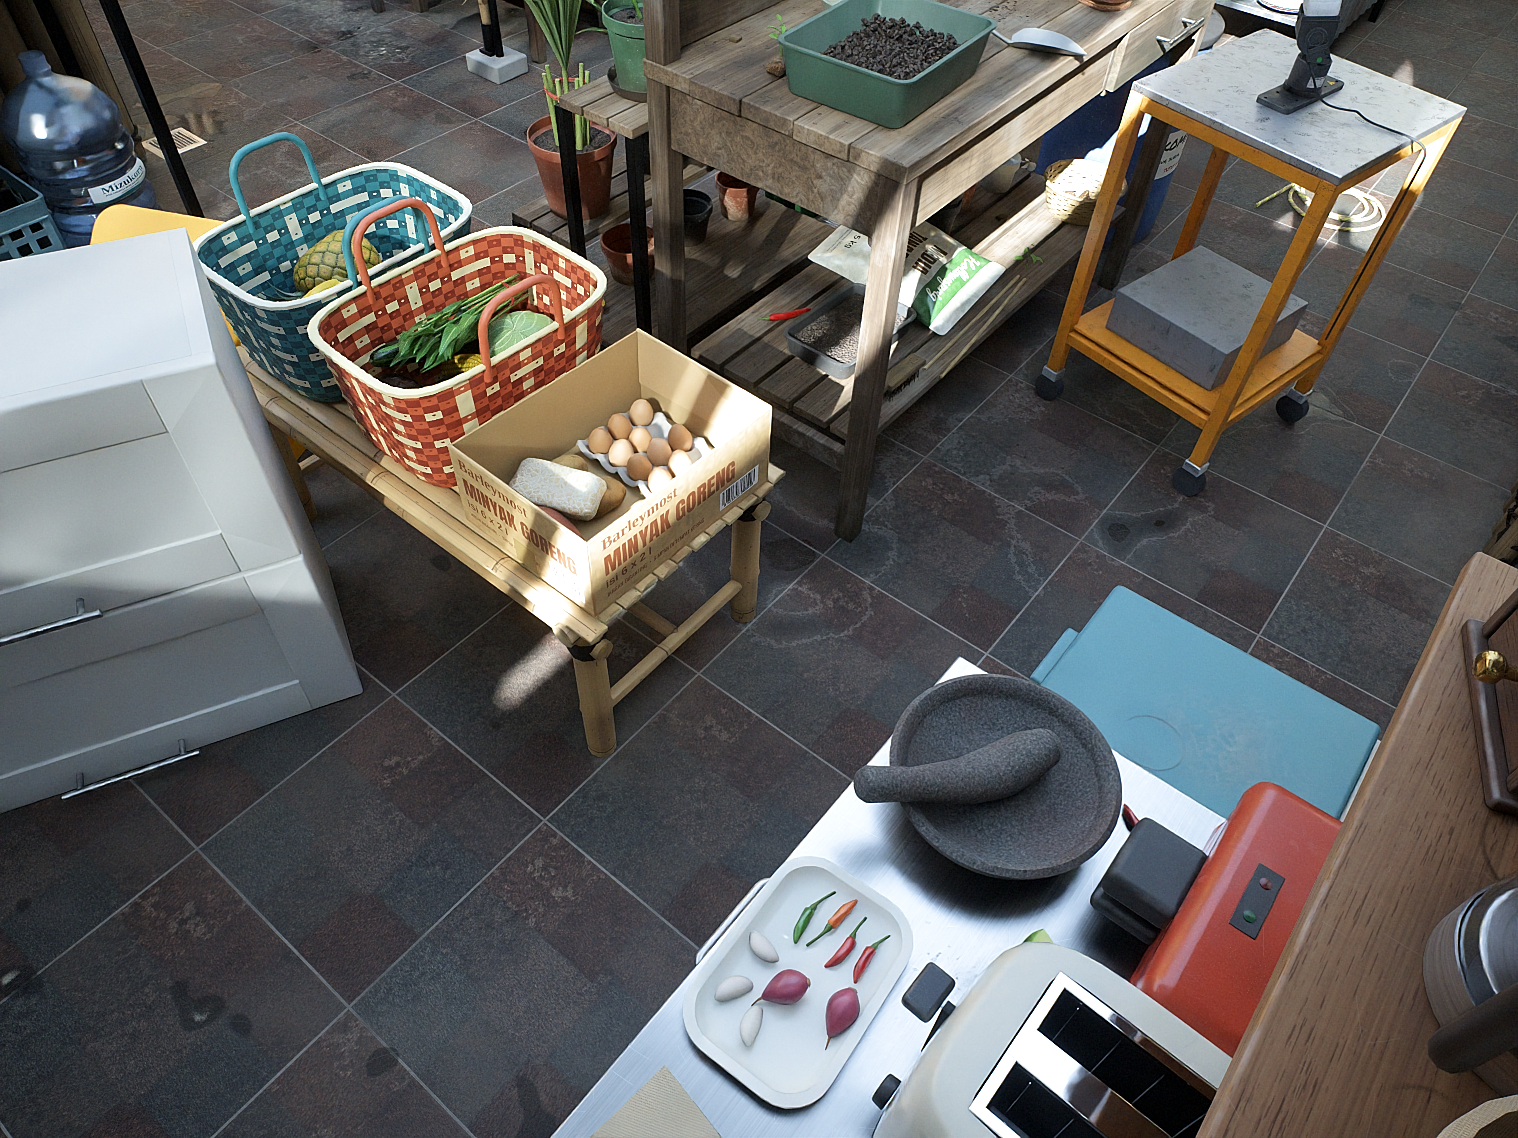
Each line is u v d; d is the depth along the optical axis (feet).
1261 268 9.781
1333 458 8.054
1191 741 3.896
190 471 4.750
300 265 6.146
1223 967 2.368
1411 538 7.515
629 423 5.816
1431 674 1.883
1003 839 2.893
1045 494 7.670
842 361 7.163
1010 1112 2.138
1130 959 2.752
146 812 5.747
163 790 5.838
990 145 5.936
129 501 4.725
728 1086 2.511
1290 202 10.564
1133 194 8.777
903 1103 2.047
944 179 5.685
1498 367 8.904
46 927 5.312
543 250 5.939
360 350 5.686
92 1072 4.877
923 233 7.819
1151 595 7.064
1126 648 4.173
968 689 3.125
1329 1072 1.427
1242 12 13.857
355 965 5.246
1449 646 1.927
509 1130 4.784
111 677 5.393
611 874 5.613
